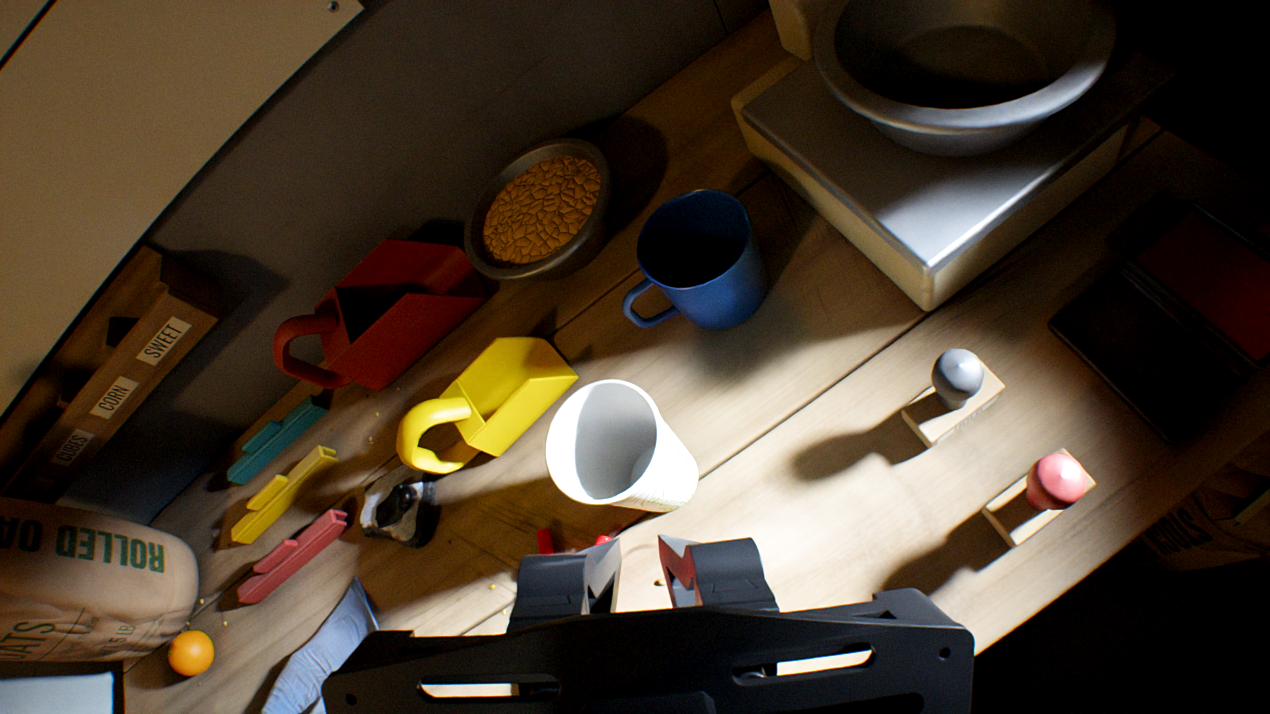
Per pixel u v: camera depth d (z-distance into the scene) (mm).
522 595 158
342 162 553
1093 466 319
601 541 432
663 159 582
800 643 118
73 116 386
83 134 399
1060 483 265
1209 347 306
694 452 443
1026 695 914
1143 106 298
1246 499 528
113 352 514
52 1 330
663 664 119
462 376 509
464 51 527
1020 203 313
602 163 529
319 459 598
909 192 341
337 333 566
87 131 399
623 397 385
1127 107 296
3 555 448
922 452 371
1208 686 789
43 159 395
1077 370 344
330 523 550
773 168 499
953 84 349
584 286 559
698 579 158
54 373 539
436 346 618
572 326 545
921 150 337
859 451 390
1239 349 291
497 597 466
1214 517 576
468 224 580
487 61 545
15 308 462
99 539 538
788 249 478
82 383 558
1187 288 316
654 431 431
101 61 371
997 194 315
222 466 720
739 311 451
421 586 503
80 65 365
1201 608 835
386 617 506
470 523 507
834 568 367
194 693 582
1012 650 955
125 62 381
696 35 621
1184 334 317
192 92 423
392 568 525
